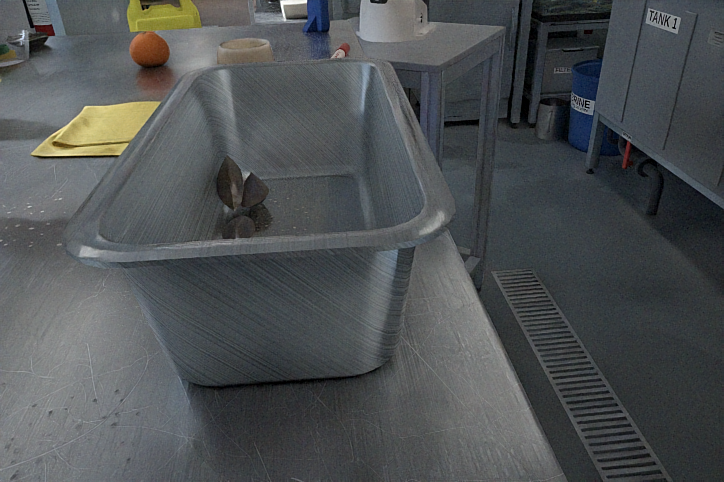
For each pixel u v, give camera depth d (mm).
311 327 277
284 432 277
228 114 506
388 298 275
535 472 253
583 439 1364
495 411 284
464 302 361
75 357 329
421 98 1217
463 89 3083
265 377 296
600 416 1423
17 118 718
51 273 407
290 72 500
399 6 1336
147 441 276
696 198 2395
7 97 801
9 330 353
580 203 2393
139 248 236
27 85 853
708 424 1389
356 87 504
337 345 286
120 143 621
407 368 312
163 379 311
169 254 231
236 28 1188
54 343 341
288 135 522
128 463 265
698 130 1821
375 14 1351
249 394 300
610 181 2563
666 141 1990
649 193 2449
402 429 276
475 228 1764
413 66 1192
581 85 2722
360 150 521
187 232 380
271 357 287
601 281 1911
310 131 522
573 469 1294
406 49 1296
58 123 695
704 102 1782
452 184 2594
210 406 293
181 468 262
